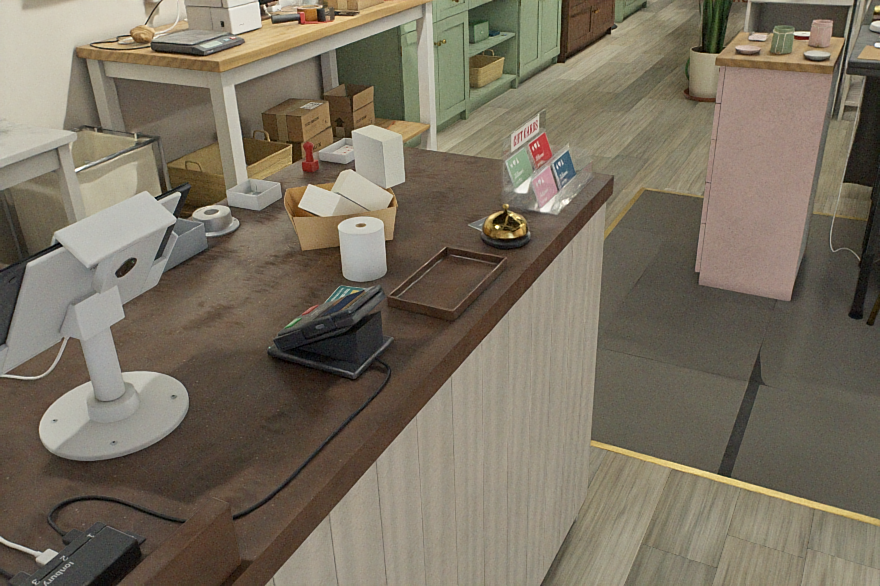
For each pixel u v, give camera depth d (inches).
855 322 114.54
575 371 68.45
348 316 40.14
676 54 260.65
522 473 60.72
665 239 140.36
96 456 36.39
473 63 229.62
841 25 203.45
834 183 160.23
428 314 46.71
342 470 35.66
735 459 90.16
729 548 78.86
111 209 33.52
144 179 118.24
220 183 127.38
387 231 55.62
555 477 69.26
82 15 122.28
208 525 28.65
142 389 40.55
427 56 162.11
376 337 42.65
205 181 128.71
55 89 120.64
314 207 55.03
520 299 53.08
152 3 133.33
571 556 78.62
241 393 40.66
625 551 78.95
